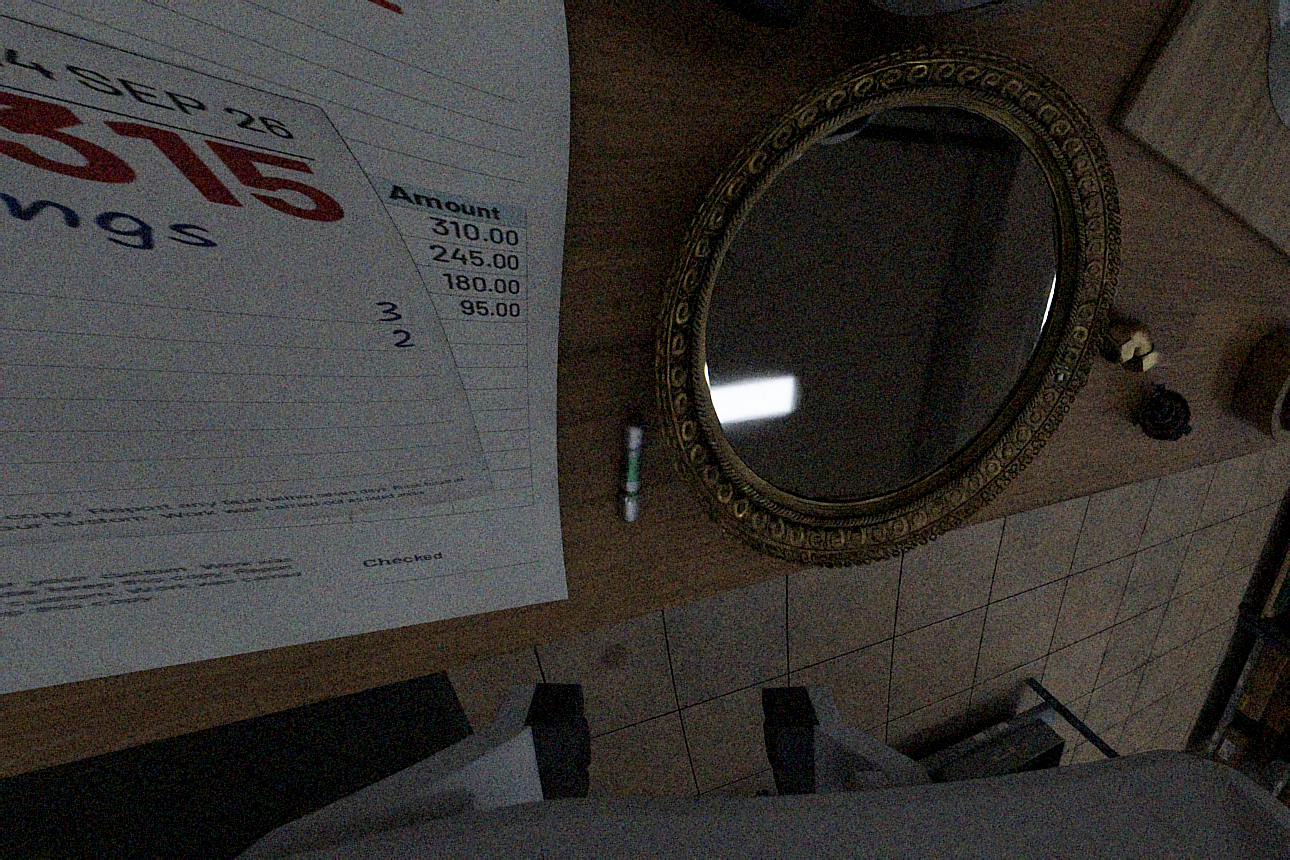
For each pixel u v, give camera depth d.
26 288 0.167
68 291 0.170
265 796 0.804
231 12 0.165
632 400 0.298
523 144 0.201
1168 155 0.487
